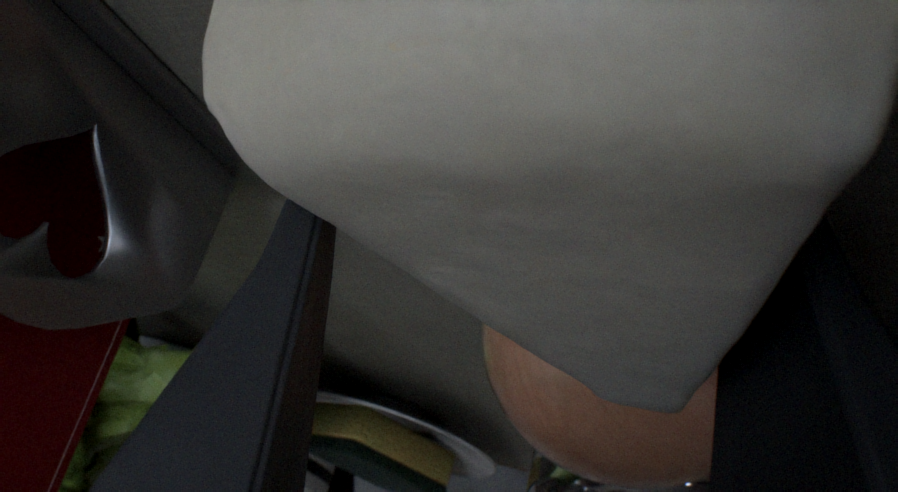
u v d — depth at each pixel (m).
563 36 0.079
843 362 0.102
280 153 0.105
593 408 0.203
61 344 0.315
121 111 0.284
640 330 0.113
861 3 0.069
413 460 0.549
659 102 0.077
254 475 0.099
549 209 0.094
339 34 0.093
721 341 0.109
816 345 0.106
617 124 0.080
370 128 0.095
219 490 0.098
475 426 0.549
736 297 0.098
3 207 0.294
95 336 0.327
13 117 0.253
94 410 0.463
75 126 0.270
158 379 0.479
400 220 0.108
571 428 0.209
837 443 0.100
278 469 0.110
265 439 0.102
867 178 0.209
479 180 0.093
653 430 0.199
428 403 0.539
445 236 0.108
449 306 0.382
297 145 0.103
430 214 0.104
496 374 0.226
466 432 0.570
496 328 0.130
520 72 0.082
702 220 0.087
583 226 0.095
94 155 0.279
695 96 0.075
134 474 0.100
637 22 0.076
